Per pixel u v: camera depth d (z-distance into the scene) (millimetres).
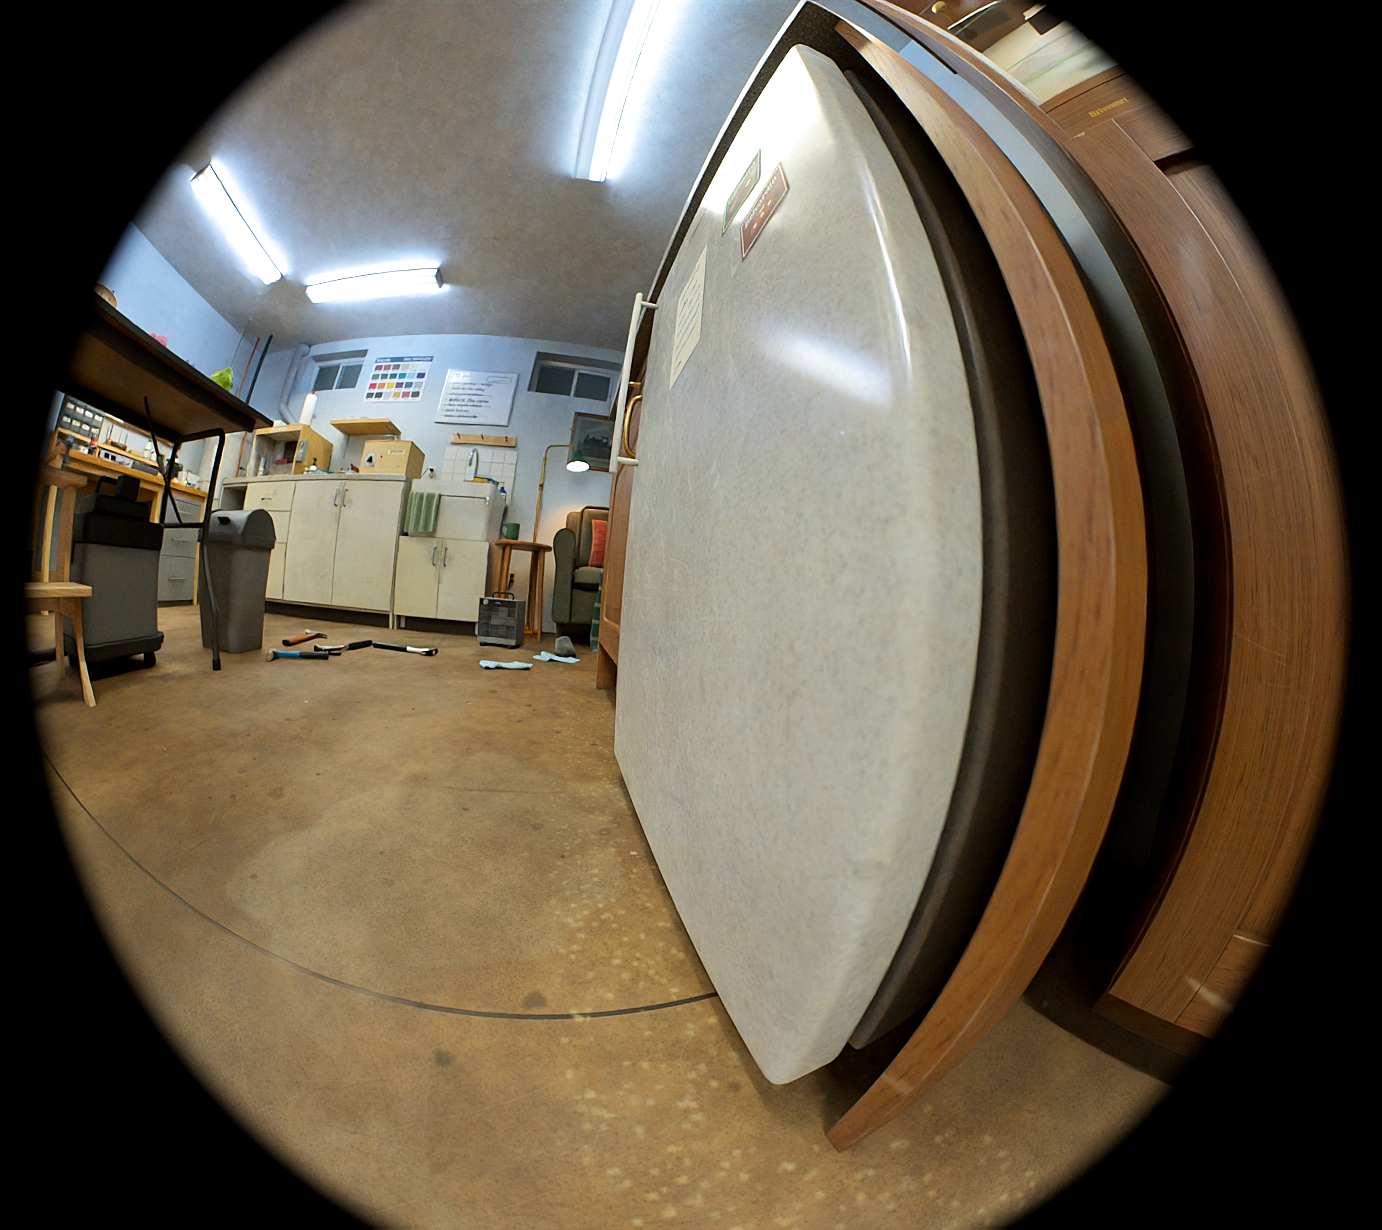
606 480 2843
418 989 145
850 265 114
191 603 1021
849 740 116
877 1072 113
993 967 61
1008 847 144
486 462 2519
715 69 540
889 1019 123
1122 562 62
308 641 1098
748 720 185
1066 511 69
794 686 150
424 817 371
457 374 2373
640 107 743
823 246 129
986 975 61
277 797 261
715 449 253
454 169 872
